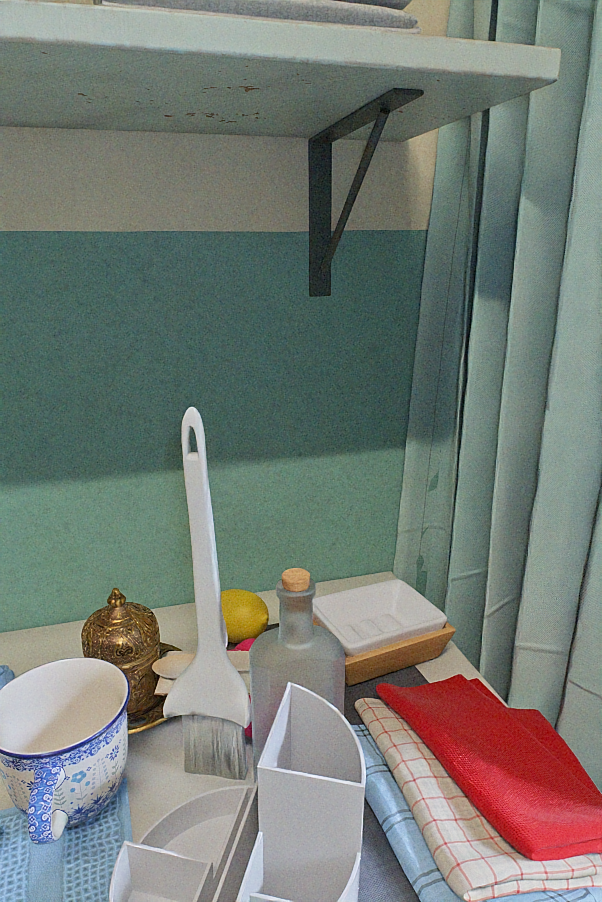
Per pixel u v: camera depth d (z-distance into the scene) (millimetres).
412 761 446
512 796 411
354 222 625
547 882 367
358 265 640
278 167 589
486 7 510
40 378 586
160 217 573
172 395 626
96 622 509
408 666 581
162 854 356
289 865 338
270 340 638
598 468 471
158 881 364
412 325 678
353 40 353
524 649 526
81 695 458
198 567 418
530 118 449
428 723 469
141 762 479
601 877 375
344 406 684
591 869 372
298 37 345
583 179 417
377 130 459
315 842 329
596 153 411
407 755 452
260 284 618
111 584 670
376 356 677
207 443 652
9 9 304
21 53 329
